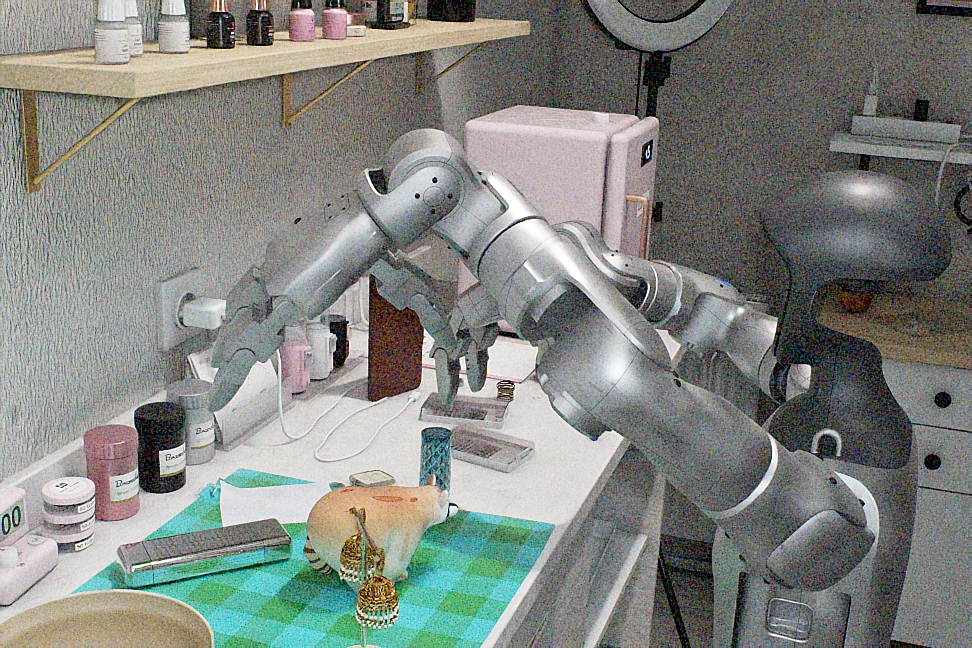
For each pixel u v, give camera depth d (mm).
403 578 1105
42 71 985
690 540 2982
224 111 1431
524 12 2501
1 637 811
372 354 1525
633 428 716
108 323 1266
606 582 1944
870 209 826
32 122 1102
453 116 2181
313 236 772
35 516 1166
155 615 857
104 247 1242
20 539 1086
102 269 1244
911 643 2437
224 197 1458
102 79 968
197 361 1369
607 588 1925
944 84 2510
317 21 1626
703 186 2738
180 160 1355
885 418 874
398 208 759
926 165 2566
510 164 1748
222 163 1443
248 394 1442
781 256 851
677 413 715
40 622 837
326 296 767
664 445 722
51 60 1021
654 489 2085
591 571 1973
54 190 1153
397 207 759
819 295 2716
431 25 1716
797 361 891
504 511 1256
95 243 1226
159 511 1219
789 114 2632
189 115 1360
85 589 1064
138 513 1213
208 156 1410
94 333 1245
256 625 1020
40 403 1176
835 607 856
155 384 1368
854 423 870
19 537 1082
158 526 1188
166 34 1113
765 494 746
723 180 2719
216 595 1066
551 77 2763
